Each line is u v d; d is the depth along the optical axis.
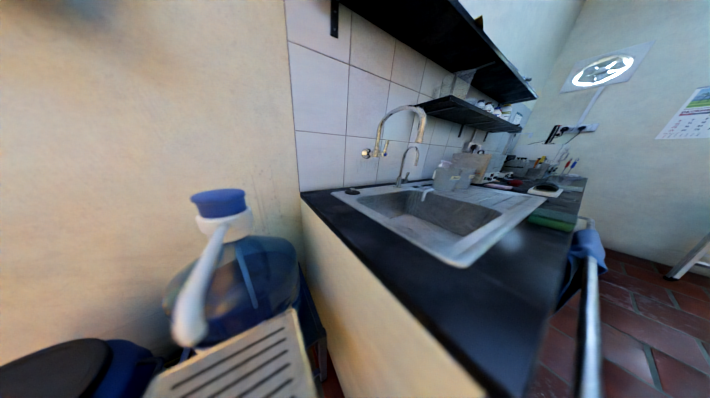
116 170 0.334
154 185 0.373
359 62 0.508
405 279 0.188
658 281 1.010
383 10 0.438
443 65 0.693
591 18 1.267
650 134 1.149
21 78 0.249
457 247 0.255
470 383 0.120
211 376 0.203
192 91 0.348
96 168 0.320
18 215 0.294
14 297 0.328
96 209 0.340
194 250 0.471
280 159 0.501
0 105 0.248
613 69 1.215
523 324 0.141
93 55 0.272
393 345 0.203
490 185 0.793
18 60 0.242
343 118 0.553
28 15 0.234
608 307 0.818
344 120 0.558
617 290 0.929
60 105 0.274
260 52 0.382
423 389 0.167
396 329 0.191
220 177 0.436
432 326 0.142
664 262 1.178
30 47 0.243
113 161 0.328
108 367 0.293
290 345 0.238
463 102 0.614
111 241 0.371
